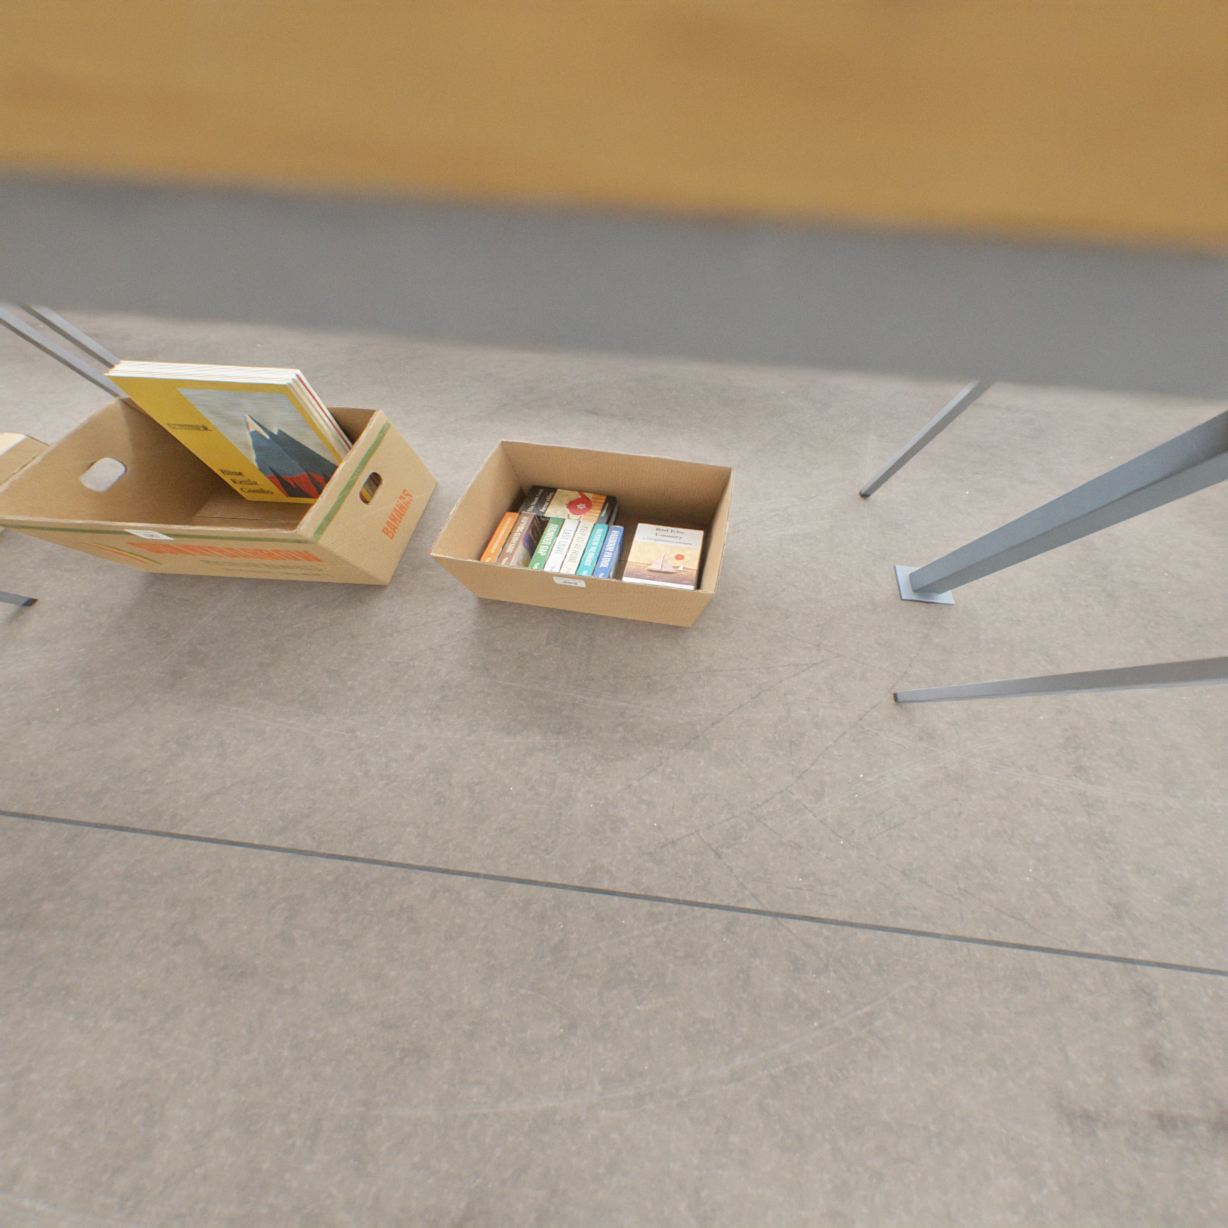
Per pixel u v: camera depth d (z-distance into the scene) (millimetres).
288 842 561
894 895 544
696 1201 409
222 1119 430
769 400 1125
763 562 831
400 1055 457
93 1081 442
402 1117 434
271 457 766
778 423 1072
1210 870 567
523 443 703
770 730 655
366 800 590
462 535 653
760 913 531
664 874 551
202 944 503
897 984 498
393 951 504
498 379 1150
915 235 67
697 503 802
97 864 544
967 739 654
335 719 649
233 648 709
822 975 501
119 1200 402
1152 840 585
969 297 76
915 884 551
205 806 582
